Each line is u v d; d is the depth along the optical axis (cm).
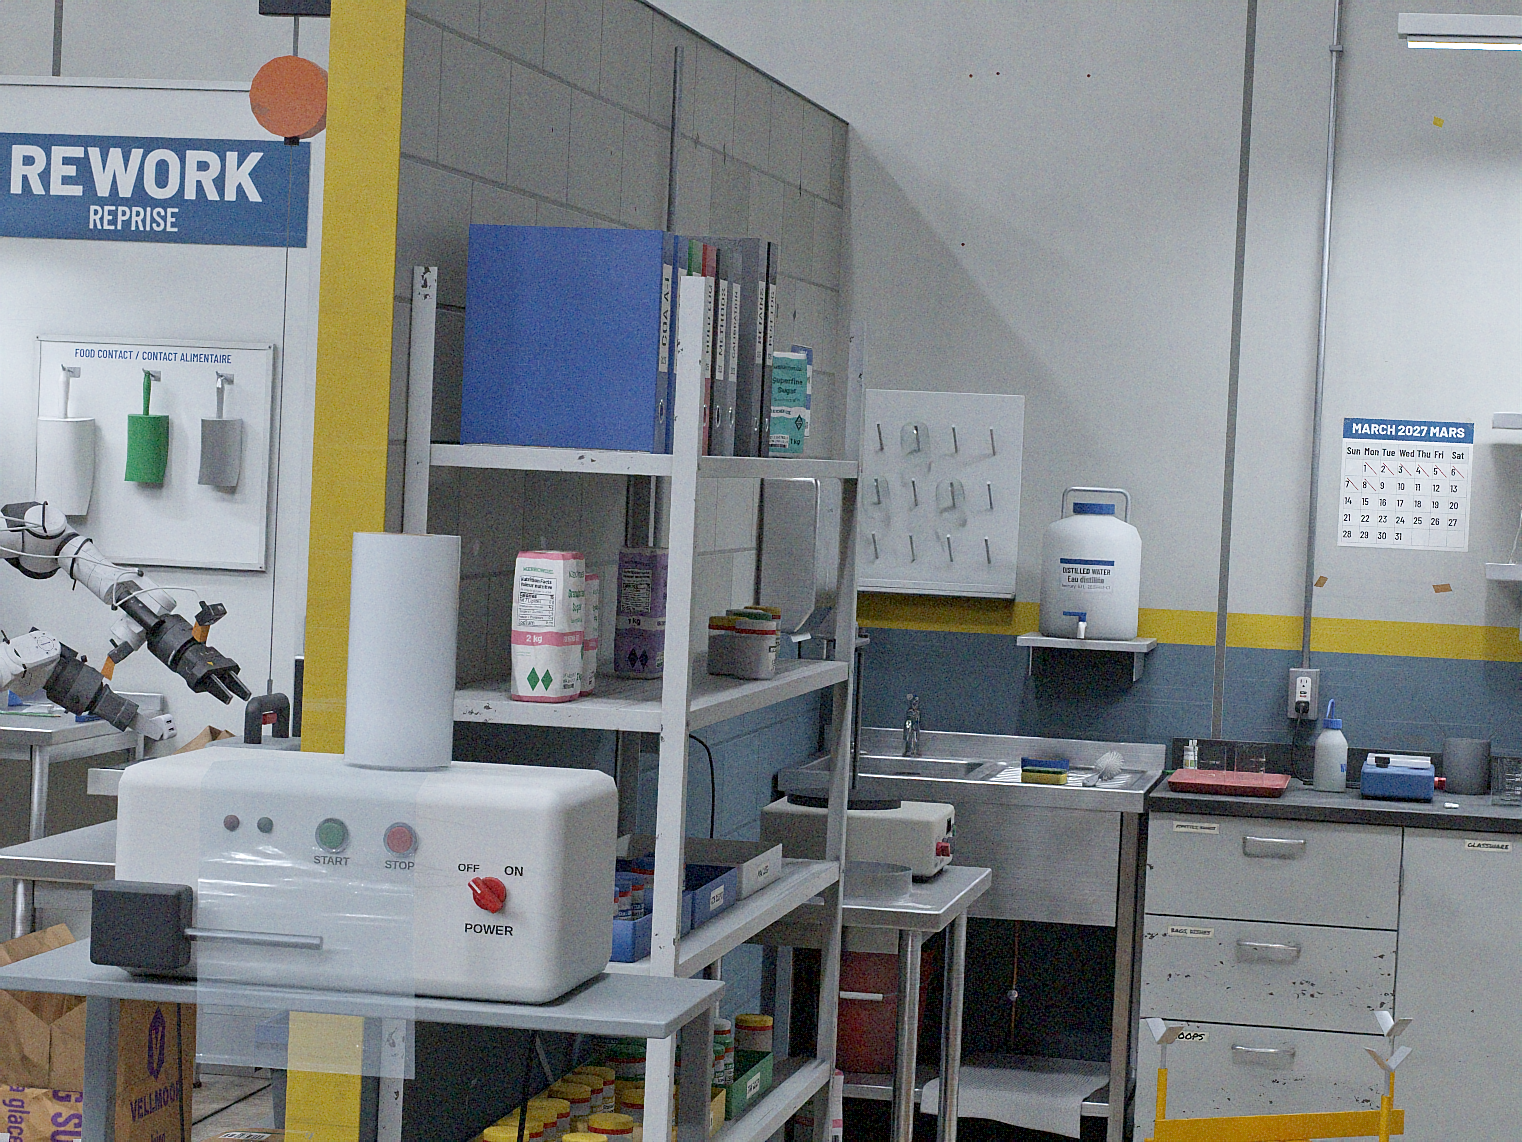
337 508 516.3
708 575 746.7
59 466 914.0
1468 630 861.8
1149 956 810.1
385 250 514.0
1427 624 863.6
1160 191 872.4
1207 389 871.6
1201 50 869.8
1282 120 866.7
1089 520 855.0
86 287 921.8
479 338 531.1
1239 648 871.8
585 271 528.0
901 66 883.0
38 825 852.5
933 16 881.3
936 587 877.2
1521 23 796.1
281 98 543.4
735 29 890.2
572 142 613.9
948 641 884.5
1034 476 879.7
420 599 320.4
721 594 761.2
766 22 888.8
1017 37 877.7
